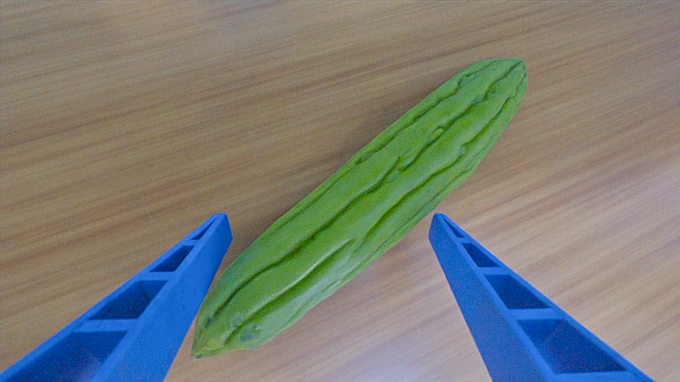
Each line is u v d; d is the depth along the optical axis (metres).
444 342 0.109
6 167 0.104
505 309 0.058
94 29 0.120
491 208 0.123
